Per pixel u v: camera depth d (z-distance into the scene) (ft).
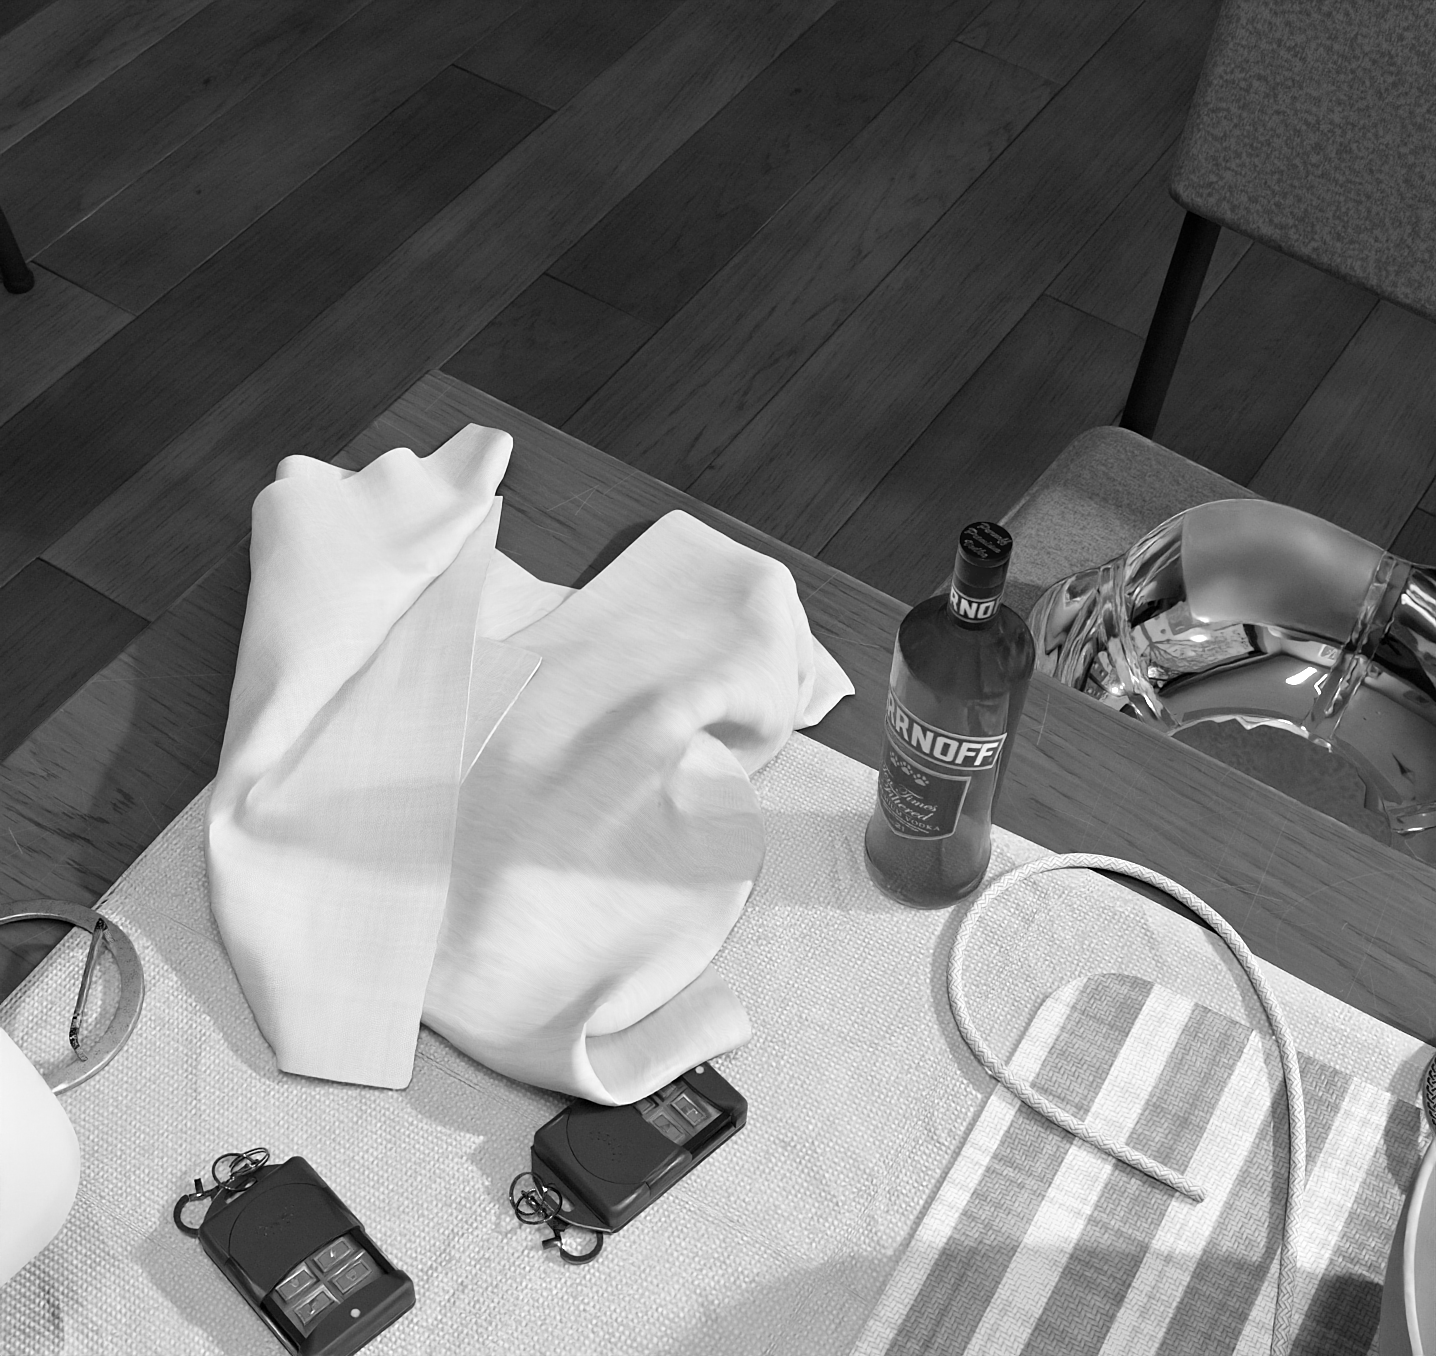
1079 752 2.531
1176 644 3.733
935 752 2.171
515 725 2.465
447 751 2.467
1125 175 7.057
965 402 6.398
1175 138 7.185
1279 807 2.493
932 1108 2.240
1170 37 7.519
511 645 2.564
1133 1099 2.247
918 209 6.919
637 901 2.342
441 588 2.621
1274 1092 2.257
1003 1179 2.188
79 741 2.494
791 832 2.444
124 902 2.360
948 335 6.570
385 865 2.362
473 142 7.052
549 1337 2.081
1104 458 4.155
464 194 6.891
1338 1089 2.262
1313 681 3.728
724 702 2.407
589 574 2.673
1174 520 3.632
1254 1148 2.218
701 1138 2.171
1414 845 3.549
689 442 6.261
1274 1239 2.158
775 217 6.873
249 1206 2.105
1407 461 6.309
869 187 6.977
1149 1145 2.216
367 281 6.630
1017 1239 2.149
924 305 6.647
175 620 2.607
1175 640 3.732
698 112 7.181
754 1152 2.205
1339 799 3.605
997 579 2.038
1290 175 3.683
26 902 2.344
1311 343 6.602
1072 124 7.209
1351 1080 2.269
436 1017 2.246
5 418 6.231
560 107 7.178
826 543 6.045
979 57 7.412
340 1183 2.170
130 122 7.055
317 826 2.414
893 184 6.990
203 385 6.338
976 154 7.096
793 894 2.393
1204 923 2.394
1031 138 7.157
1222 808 2.490
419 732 2.492
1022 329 6.596
